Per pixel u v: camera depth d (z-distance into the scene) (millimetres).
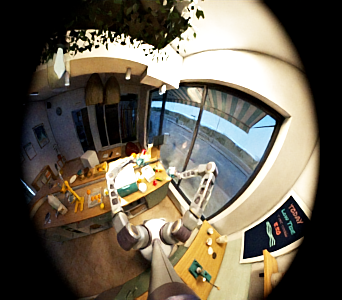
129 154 2608
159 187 1107
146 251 231
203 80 590
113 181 417
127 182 725
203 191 392
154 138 1117
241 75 197
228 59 220
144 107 2279
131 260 375
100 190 602
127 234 183
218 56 282
